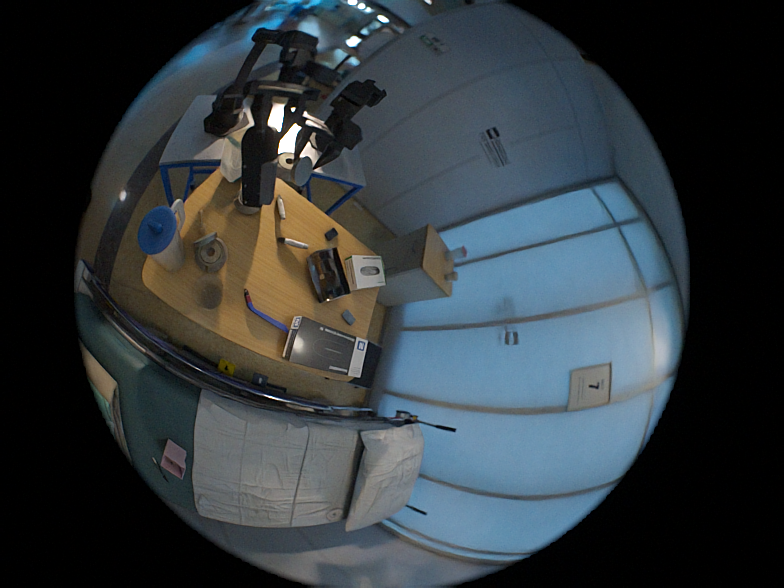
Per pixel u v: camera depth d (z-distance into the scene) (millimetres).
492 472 591
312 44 113
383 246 1745
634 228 407
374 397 1516
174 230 187
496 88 634
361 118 1136
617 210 557
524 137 872
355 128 262
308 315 543
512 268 1222
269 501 278
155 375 213
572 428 424
